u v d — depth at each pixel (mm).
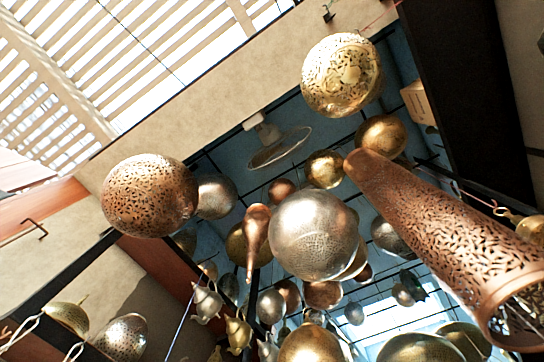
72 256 735
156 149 827
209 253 1373
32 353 501
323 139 1302
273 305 928
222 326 1061
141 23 1311
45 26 1326
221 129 794
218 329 1070
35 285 622
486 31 598
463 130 699
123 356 591
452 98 664
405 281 1111
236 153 1345
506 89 649
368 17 659
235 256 1205
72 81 1440
